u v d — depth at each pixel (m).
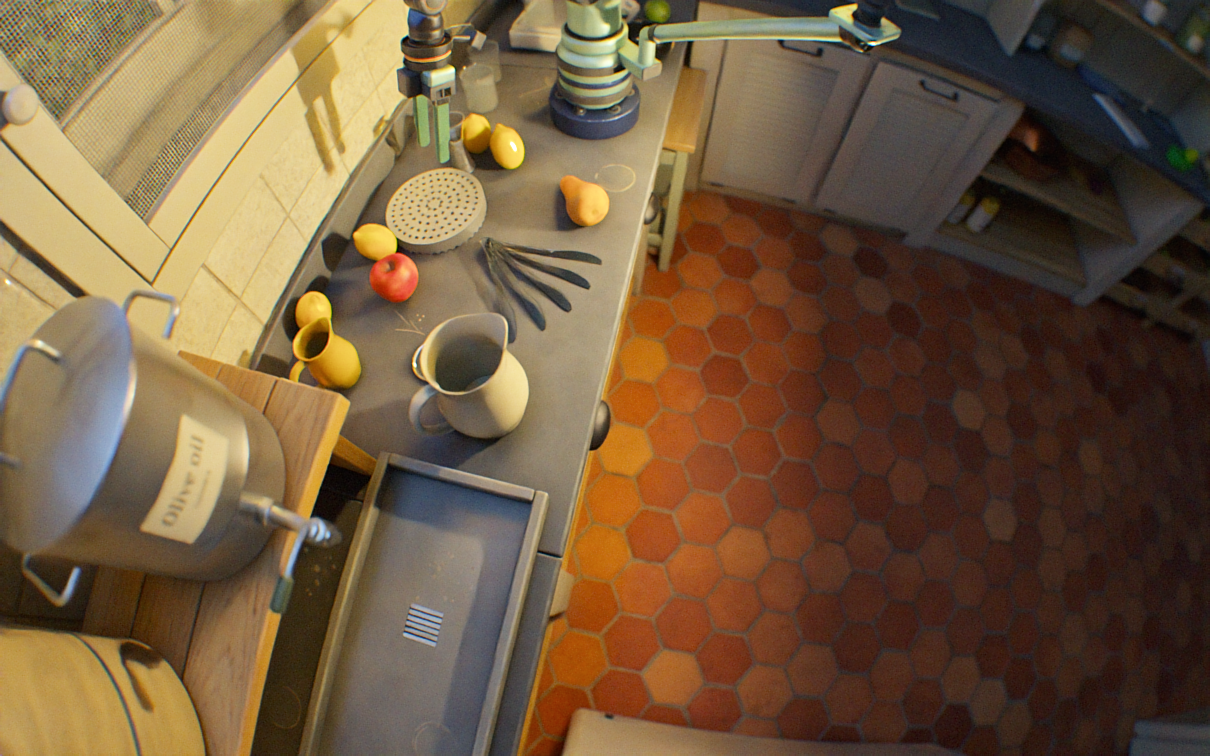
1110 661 1.235
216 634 0.363
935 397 1.650
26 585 0.294
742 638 1.344
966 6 1.302
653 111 0.943
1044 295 1.861
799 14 1.176
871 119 1.432
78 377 0.228
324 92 0.648
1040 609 1.339
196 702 0.334
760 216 1.944
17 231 0.253
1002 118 1.258
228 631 0.365
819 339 1.729
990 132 1.321
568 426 0.685
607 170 0.872
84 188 0.313
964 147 1.396
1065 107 1.113
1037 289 1.872
